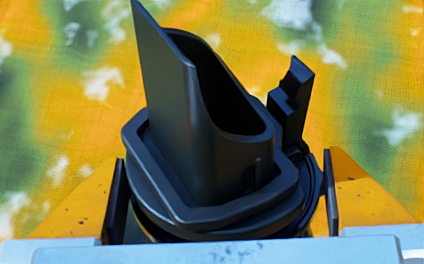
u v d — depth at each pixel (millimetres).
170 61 192
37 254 185
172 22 400
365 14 392
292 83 236
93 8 408
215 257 180
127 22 402
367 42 385
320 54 384
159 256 182
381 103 370
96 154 374
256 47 389
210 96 247
